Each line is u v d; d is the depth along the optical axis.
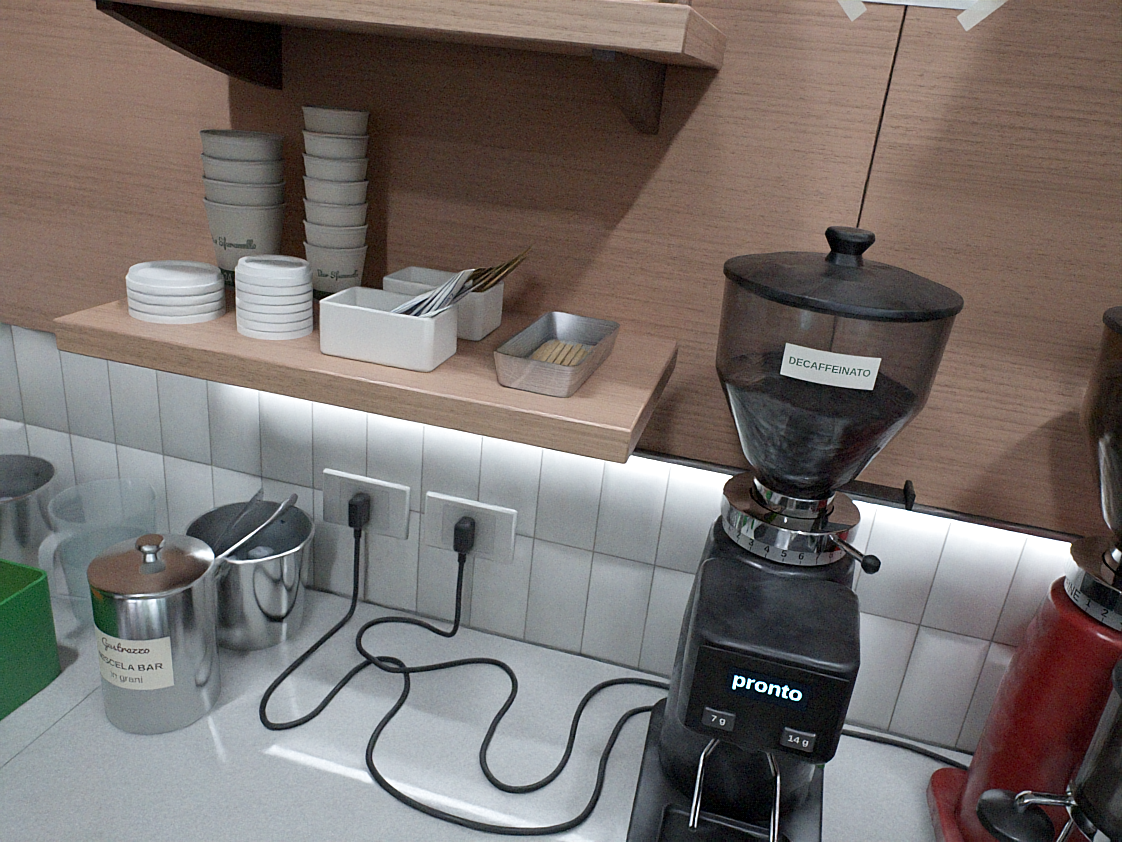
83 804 0.802
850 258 0.677
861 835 0.859
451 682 1.011
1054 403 0.822
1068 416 0.822
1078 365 0.805
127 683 0.862
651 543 1.001
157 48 0.941
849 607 0.693
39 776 0.826
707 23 0.639
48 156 1.025
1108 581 0.687
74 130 1.004
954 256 0.801
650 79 0.743
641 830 0.788
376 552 1.108
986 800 0.664
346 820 0.814
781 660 0.629
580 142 0.856
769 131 0.807
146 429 1.139
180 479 1.153
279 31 0.895
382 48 0.876
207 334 0.766
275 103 0.927
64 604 1.074
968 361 0.829
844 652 0.636
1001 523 0.868
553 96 0.848
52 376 1.152
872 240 0.670
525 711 0.977
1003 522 0.870
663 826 0.789
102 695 0.935
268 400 1.072
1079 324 0.793
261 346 0.750
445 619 1.123
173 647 0.861
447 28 0.589
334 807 0.827
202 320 0.798
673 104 0.821
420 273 0.884
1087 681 0.697
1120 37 0.712
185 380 1.095
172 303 0.777
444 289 0.718
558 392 0.700
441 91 0.875
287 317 0.768
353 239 0.866
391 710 0.948
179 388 1.102
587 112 0.845
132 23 0.708
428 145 0.898
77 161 1.017
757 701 0.644
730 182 0.831
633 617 1.039
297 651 1.035
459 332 0.824
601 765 0.903
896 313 0.611
